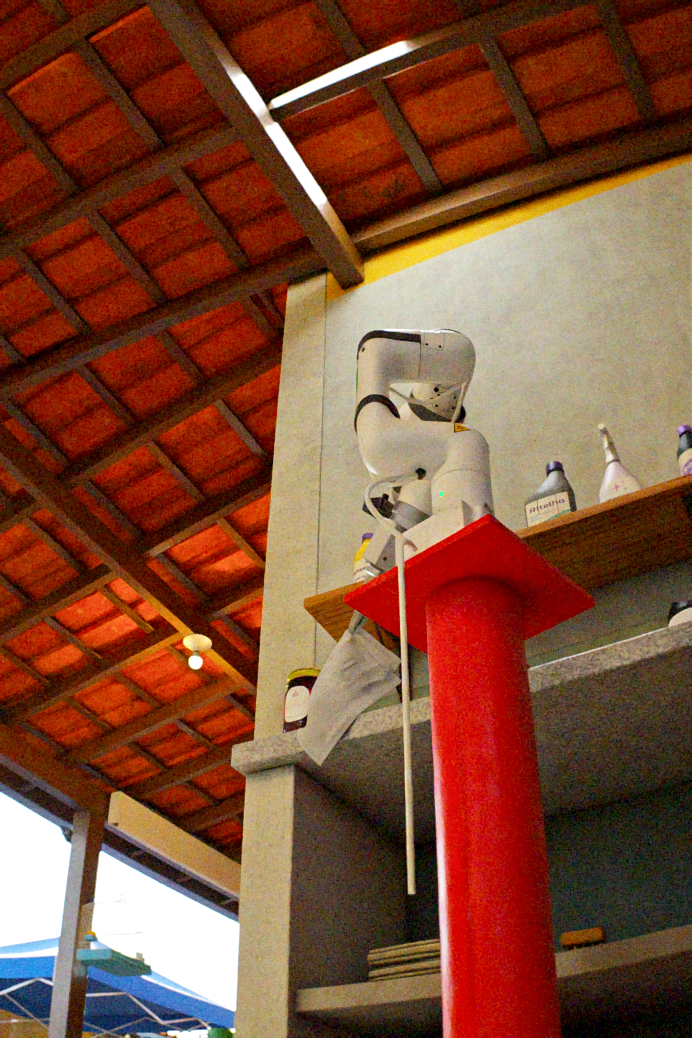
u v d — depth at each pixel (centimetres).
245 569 492.1
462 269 278.3
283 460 263.8
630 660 127.5
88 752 548.2
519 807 93.0
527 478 217.5
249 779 150.3
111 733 548.7
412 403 155.5
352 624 158.7
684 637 125.3
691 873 146.1
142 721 542.6
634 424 211.4
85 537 417.1
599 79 263.9
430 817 164.4
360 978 143.0
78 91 278.8
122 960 469.7
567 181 275.3
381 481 123.5
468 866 89.4
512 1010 78.5
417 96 271.9
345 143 287.2
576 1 228.8
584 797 159.5
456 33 241.5
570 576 187.5
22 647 493.8
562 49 253.4
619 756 148.0
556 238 266.3
